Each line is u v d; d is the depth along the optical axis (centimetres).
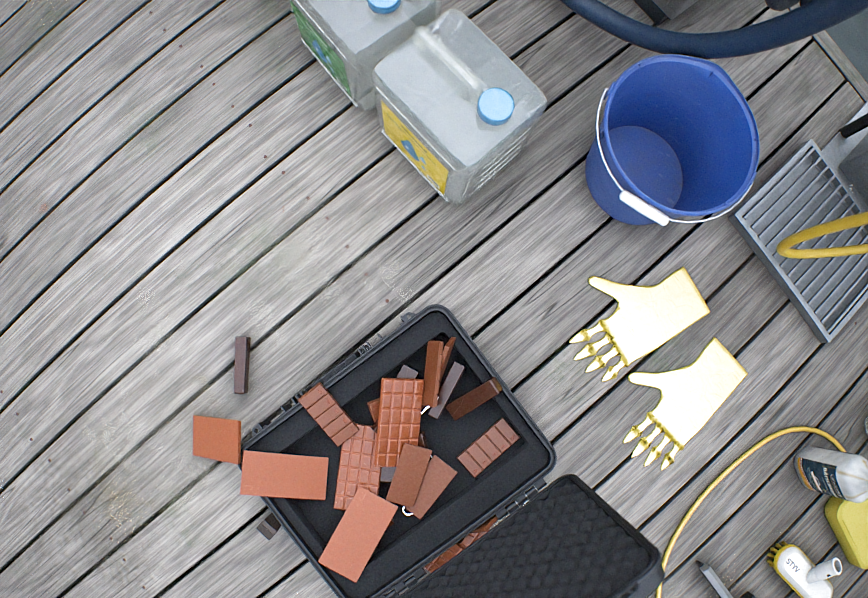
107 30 126.0
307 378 121.5
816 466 114.2
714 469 122.5
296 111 125.7
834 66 131.2
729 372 123.8
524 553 98.6
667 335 124.0
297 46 126.8
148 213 123.1
